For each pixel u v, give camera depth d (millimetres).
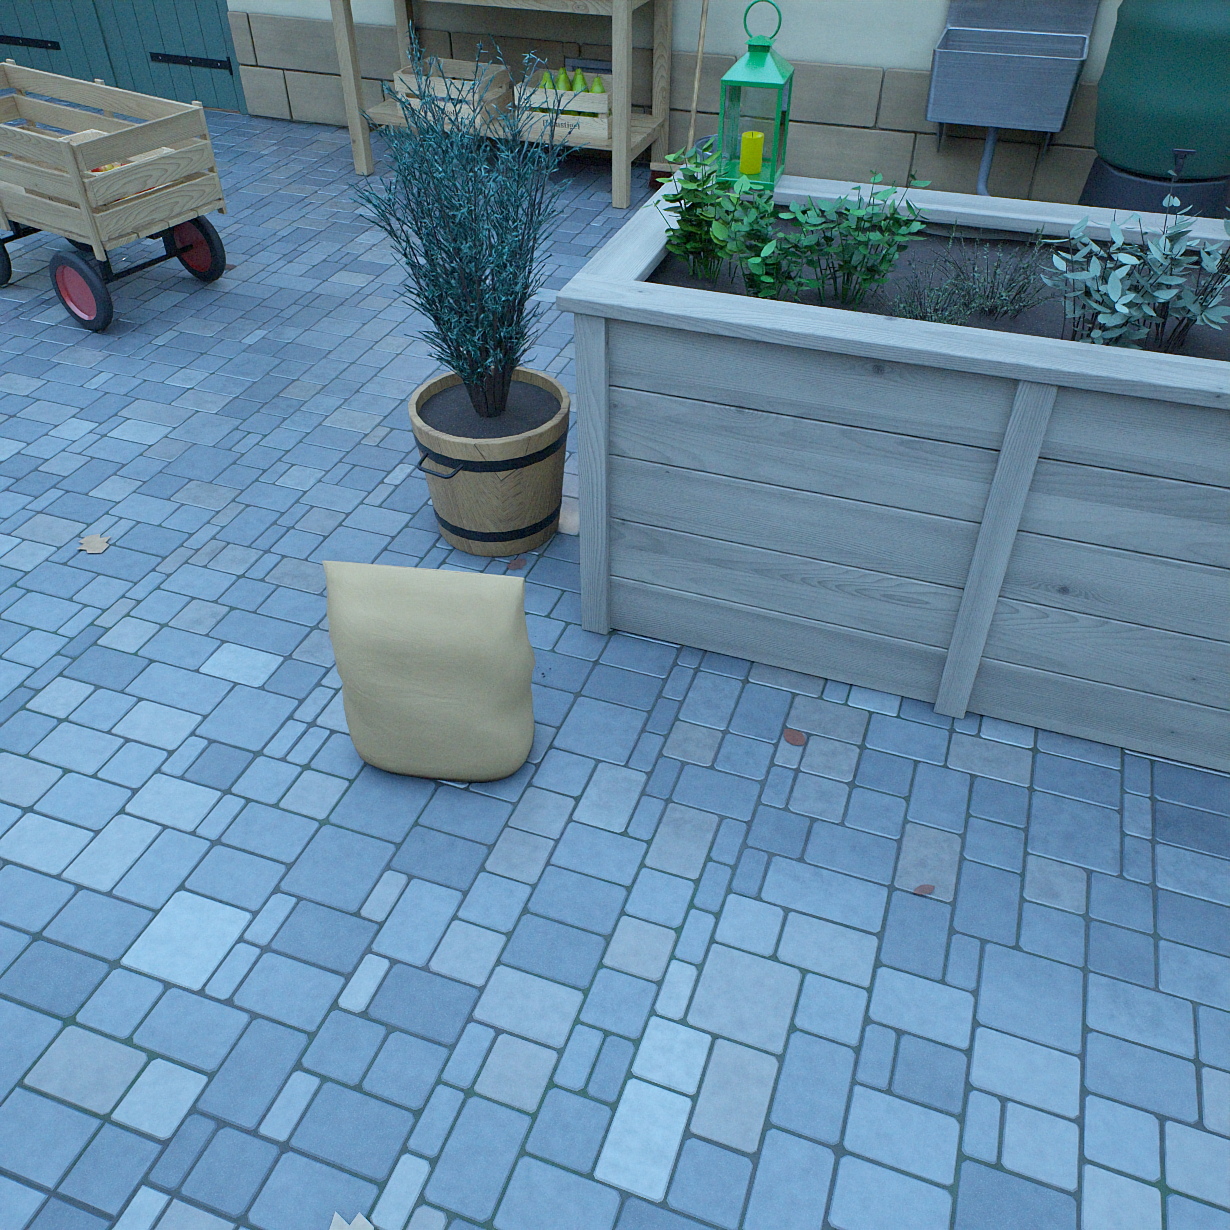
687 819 2028
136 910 1882
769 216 1922
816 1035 1702
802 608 2228
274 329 3643
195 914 1873
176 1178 1541
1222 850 1974
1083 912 1874
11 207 3514
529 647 2015
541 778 2107
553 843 1985
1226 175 3667
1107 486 1850
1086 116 4260
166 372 3409
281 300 3824
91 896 1905
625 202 4497
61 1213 1509
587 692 2293
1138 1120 1601
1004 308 1976
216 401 3264
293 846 1985
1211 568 1876
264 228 4349
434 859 1960
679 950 1815
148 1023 1721
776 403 1969
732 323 1868
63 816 2042
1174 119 3521
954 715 2227
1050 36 4124
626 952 1812
